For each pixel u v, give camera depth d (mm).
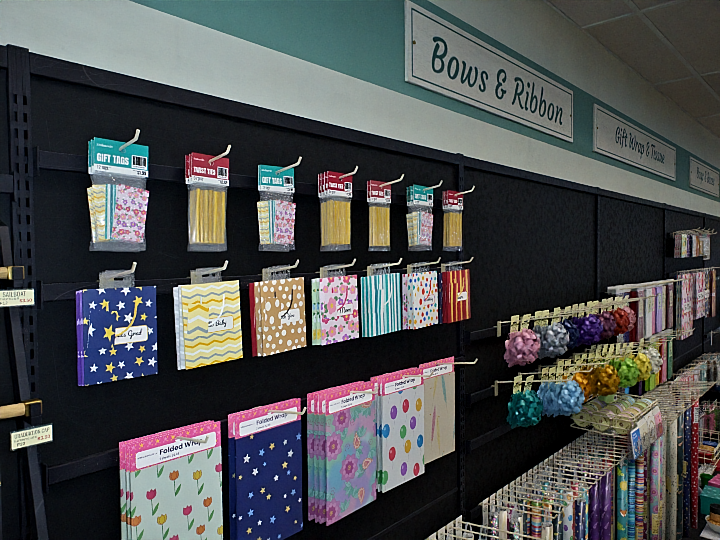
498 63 2039
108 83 908
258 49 1245
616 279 2857
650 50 2952
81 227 891
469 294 1616
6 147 811
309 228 1260
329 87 1412
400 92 1629
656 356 2393
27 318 824
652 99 3583
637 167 3349
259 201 1154
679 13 2498
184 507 935
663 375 3300
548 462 2139
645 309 2987
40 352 849
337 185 1214
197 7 1129
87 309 823
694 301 3785
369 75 1526
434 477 1647
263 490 1075
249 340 1140
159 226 990
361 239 1392
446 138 1813
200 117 1048
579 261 2476
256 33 1240
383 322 1335
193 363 952
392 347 1490
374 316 1310
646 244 3250
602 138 2867
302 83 1344
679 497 2849
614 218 2821
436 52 1742
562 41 2500
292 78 1320
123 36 1017
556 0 2358
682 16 2530
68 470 851
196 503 951
